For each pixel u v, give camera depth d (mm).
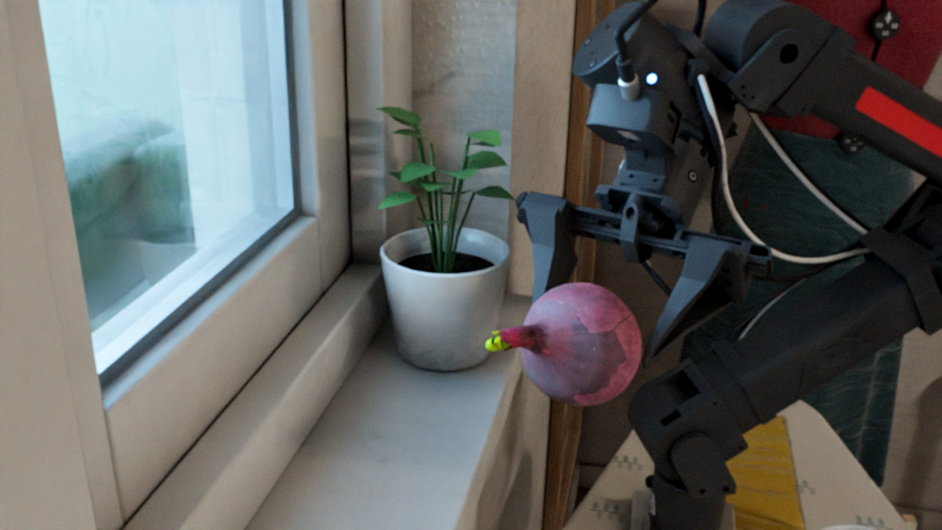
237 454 497
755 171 1504
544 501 1461
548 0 900
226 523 487
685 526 741
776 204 1482
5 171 292
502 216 790
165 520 444
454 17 733
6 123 290
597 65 580
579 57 613
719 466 704
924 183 739
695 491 710
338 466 572
